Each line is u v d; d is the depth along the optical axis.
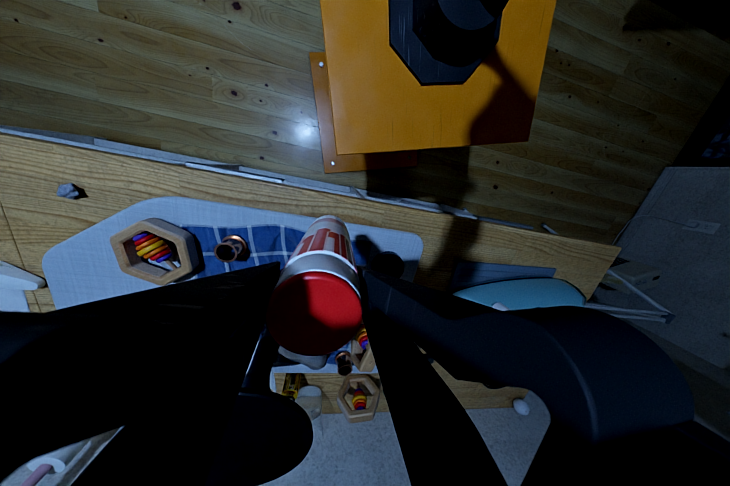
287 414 0.119
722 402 0.906
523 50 0.388
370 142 0.405
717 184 1.250
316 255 0.069
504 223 0.483
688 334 1.276
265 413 0.116
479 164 1.249
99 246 0.304
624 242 1.595
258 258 0.344
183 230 0.304
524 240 0.452
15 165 0.283
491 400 0.650
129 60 0.871
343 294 0.058
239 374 0.052
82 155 0.290
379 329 0.067
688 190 1.348
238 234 0.325
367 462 0.484
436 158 1.199
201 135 0.998
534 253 0.468
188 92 0.936
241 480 0.134
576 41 1.091
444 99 0.397
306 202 0.356
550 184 1.367
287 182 0.795
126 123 0.942
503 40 0.377
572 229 1.524
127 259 0.290
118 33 0.839
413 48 0.354
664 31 1.137
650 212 1.493
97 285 0.323
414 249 0.382
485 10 0.291
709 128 1.338
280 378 0.489
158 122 0.957
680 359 1.164
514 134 0.440
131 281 0.328
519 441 0.592
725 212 1.213
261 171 1.039
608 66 1.159
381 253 0.358
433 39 0.331
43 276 0.337
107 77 0.880
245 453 0.125
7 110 0.871
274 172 1.102
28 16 0.789
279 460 0.133
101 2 0.803
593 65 1.146
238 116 0.993
